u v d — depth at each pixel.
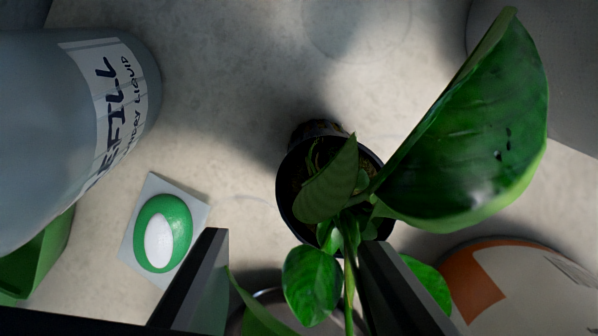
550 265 0.143
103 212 0.209
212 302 0.069
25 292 0.183
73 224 0.212
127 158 0.208
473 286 0.145
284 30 0.194
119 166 0.209
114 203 0.208
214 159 0.197
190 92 0.203
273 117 0.192
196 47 0.204
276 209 0.188
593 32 0.103
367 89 0.183
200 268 0.070
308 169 0.132
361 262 0.081
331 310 0.104
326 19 0.190
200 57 0.203
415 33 0.180
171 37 0.208
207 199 0.196
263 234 0.189
